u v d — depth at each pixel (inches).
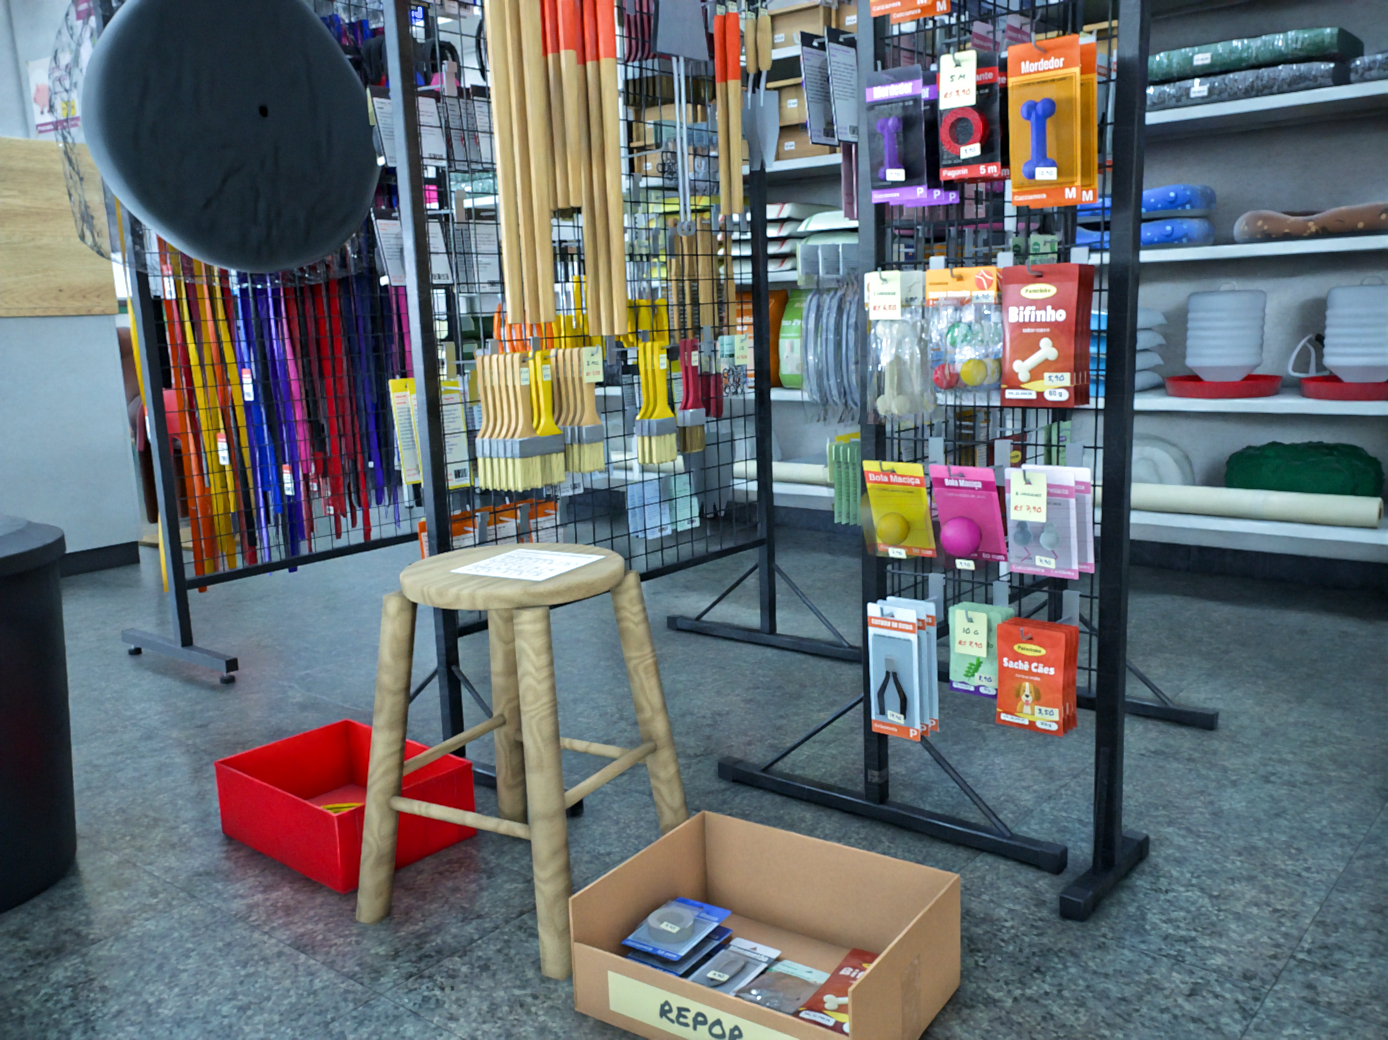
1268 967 57.54
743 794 79.08
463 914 64.99
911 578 136.70
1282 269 124.85
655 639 115.96
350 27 123.81
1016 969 57.90
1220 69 111.60
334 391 121.43
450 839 73.08
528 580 59.99
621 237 84.72
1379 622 113.06
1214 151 127.07
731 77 92.48
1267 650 105.75
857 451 71.80
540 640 58.01
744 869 62.61
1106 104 59.17
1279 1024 53.22
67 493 153.56
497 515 88.71
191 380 112.70
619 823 75.42
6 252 145.47
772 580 111.14
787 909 61.48
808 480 147.63
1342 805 74.65
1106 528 61.93
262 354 116.82
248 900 67.62
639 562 150.46
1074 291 56.55
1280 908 62.80
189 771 87.09
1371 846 69.28
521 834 59.29
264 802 72.10
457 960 60.49
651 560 151.35
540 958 60.34
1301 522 113.86
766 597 111.17
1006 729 89.02
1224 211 127.39
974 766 82.36
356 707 99.51
